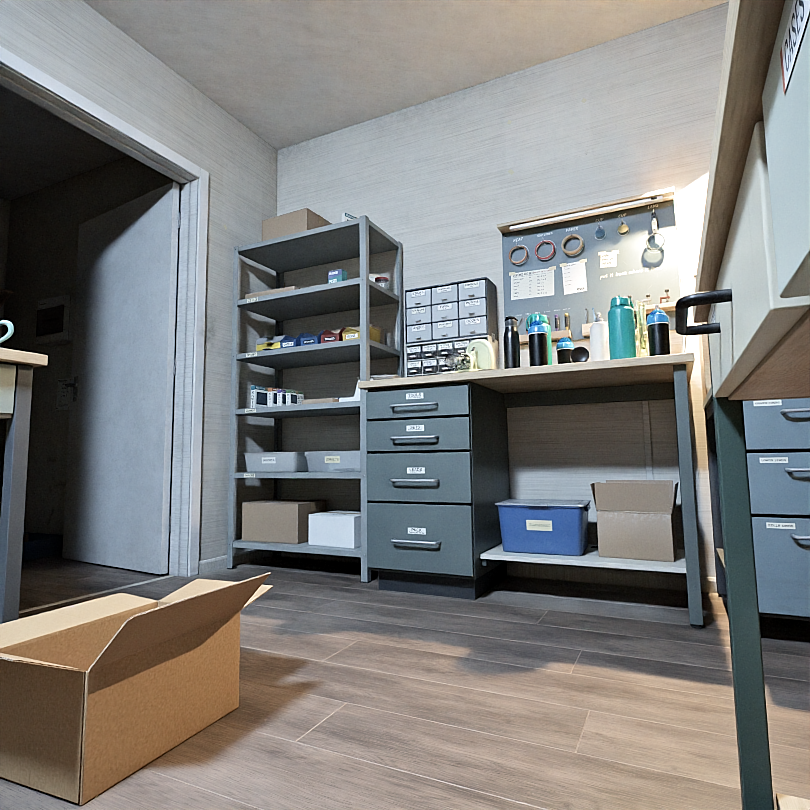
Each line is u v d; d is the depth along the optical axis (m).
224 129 3.076
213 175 2.979
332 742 1.082
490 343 2.606
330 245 2.940
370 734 1.111
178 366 2.814
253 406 2.906
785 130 0.214
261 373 3.238
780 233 0.235
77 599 2.244
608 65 2.603
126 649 0.963
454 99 2.957
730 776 0.950
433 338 2.707
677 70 2.463
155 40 2.573
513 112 2.798
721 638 1.666
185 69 2.765
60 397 3.624
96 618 1.209
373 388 2.378
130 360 2.970
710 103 2.390
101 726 0.929
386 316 3.028
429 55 2.691
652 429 2.380
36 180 3.829
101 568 2.900
